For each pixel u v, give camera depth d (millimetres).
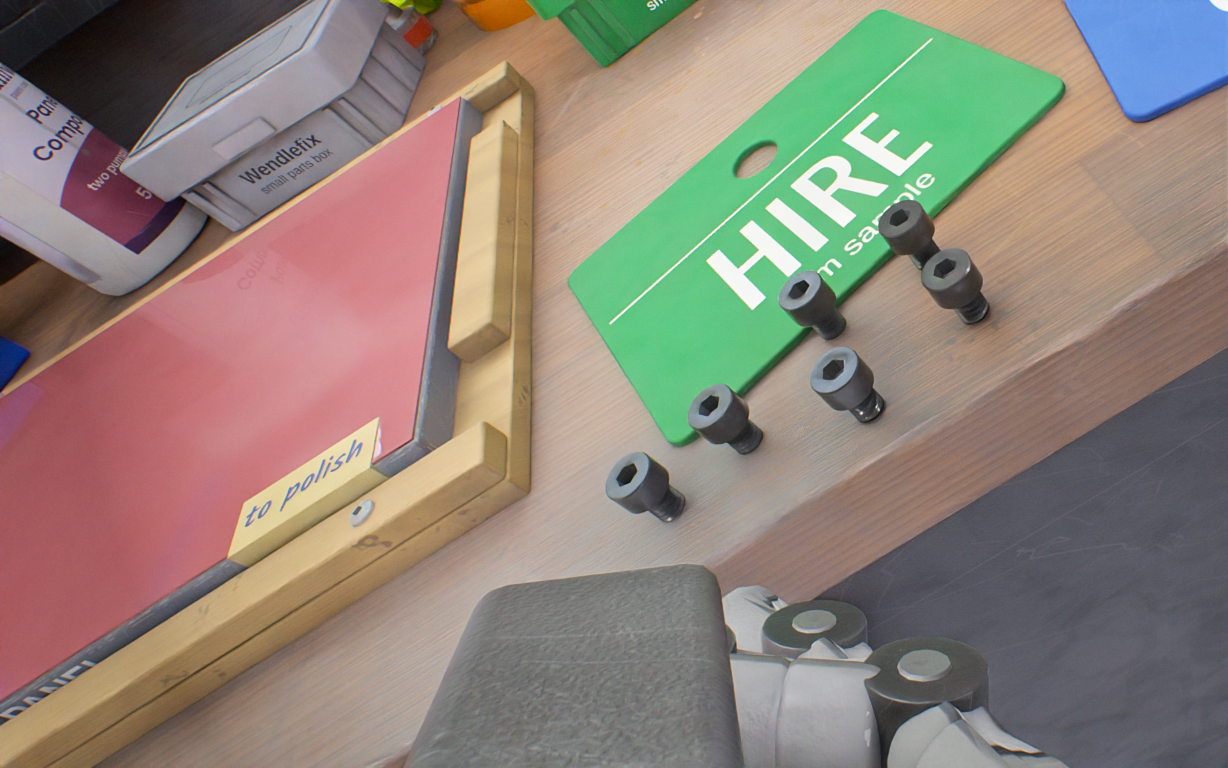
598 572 232
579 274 320
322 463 275
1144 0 277
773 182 303
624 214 339
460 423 284
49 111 487
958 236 252
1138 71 258
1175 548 317
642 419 262
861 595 274
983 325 228
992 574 290
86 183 493
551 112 428
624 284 304
